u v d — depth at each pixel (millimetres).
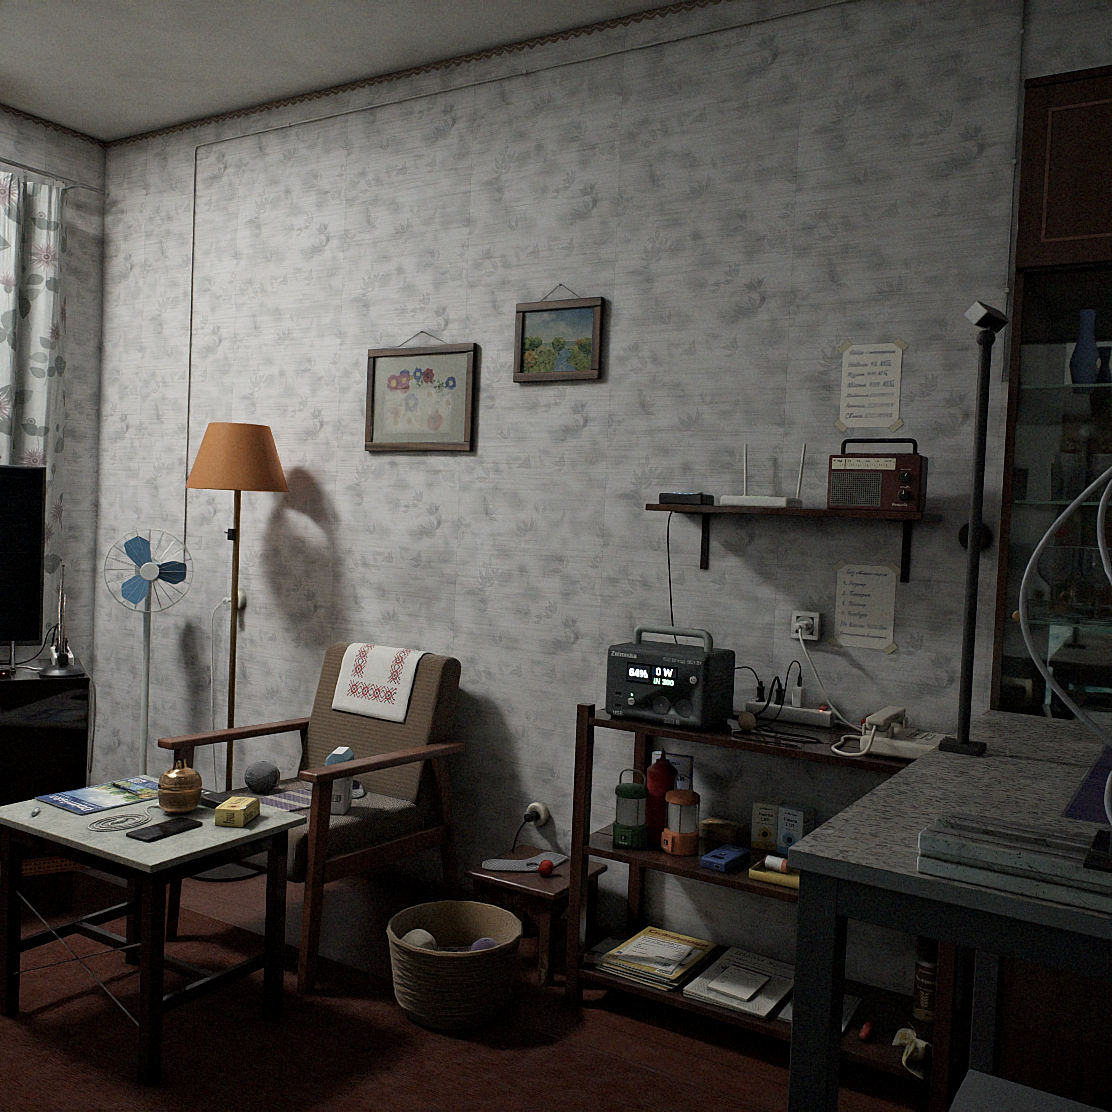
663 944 2783
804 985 1102
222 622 3901
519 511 3198
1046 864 975
